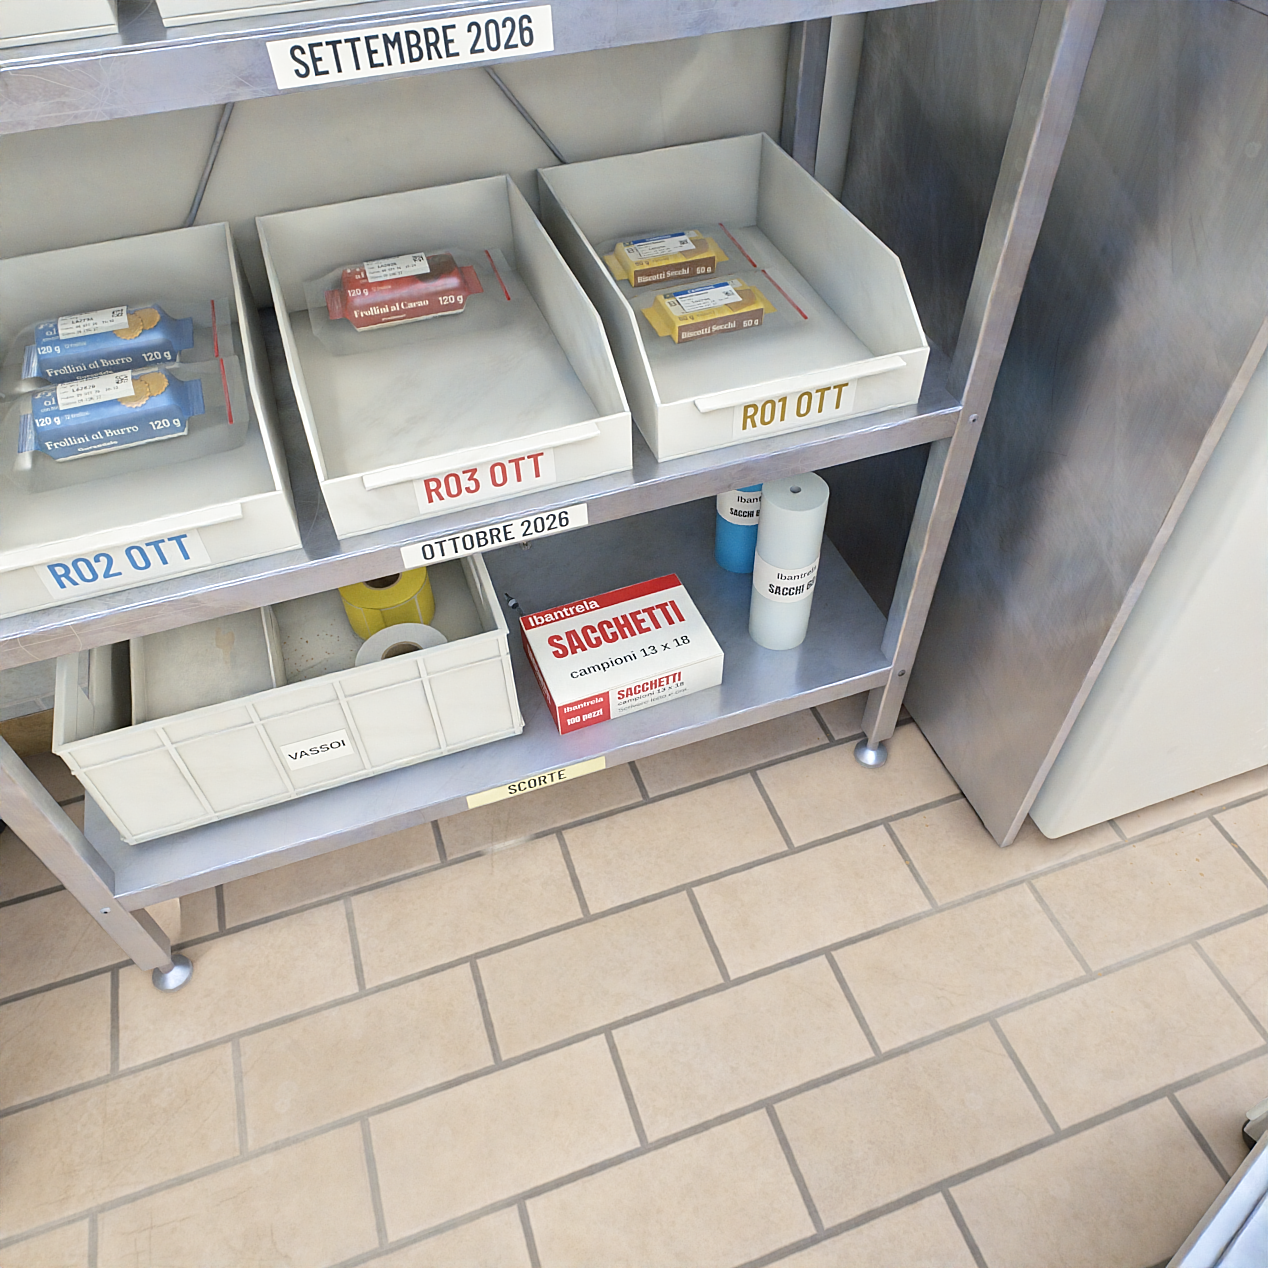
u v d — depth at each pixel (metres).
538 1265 0.915
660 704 1.094
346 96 0.894
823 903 1.149
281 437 0.841
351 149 0.926
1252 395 0.730
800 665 1.128
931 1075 1.020
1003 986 1.080
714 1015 1.065
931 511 0.957
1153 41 0.684
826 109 1.053
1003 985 1.081
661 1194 0.952
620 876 1.177
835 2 0.586
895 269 0.840
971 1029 1.050
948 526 0.977
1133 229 0.743
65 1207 0.955
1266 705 1.073
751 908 1.147
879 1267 0.909
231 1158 0.981
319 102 0.890
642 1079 1.023
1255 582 0.867
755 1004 1.072
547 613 1.117
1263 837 1.195
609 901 1.156
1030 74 0.685
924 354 0.829
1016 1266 0.907
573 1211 0.944
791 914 1.141
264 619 1.079
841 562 1.238
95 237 0.907
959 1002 1.069
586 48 0.559
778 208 1.020
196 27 0.504
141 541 0.707
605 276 0.828
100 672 1.015
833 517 1.369
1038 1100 1.002
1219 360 0.700
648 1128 0.992
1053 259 0.831
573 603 1.127
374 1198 0.955
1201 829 1.204
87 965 1.116
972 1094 1.007
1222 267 0.678
